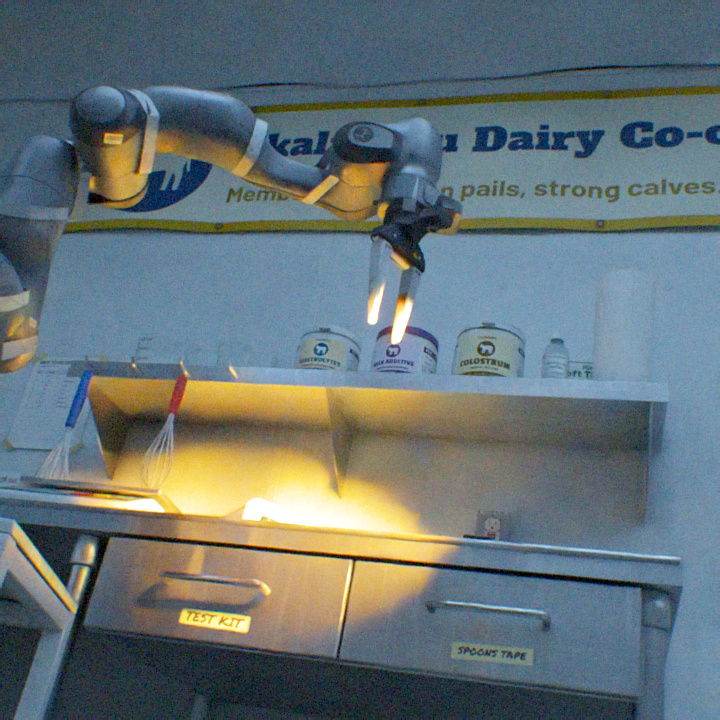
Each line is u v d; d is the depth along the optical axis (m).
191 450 2.341
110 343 2.577
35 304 1.339
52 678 1.243
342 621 1.324
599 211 2.423
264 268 2.589
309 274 2.543
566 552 1.287
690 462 2.039
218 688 1.722
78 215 1.428
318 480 2.220
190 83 3.044
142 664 2.085
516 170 2.542
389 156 1.435
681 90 2.555
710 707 1.787
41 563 1.094
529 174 2.524
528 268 2.392
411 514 2.123
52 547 1.621
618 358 1.899
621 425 1.986
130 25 3.189
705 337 2.183
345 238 2.579
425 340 2.106
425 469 2.172
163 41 3.153
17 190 1.328
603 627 1.237
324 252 2.568
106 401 2.304
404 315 1.376
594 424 2.003
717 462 2.025
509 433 2.112
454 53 2.840
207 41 3.105
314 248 2.585
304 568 1.373
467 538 1.331
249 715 1.975
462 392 1.930
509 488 2.102
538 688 1.238
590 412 1.958
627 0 2.734
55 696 1.402
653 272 2.303
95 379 2.236
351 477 2.204
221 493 2.260
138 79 3.119
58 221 1.359
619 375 1.879
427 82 2.813
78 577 1.476
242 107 1.462
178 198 2.781
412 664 1.268
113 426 2.340
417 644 1.280
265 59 3.016
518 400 1.965
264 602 1.361
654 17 2.698
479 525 2.010
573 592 1.269
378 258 1.355
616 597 1.253
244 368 2.087
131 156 1.406
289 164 1.551
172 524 1.451
